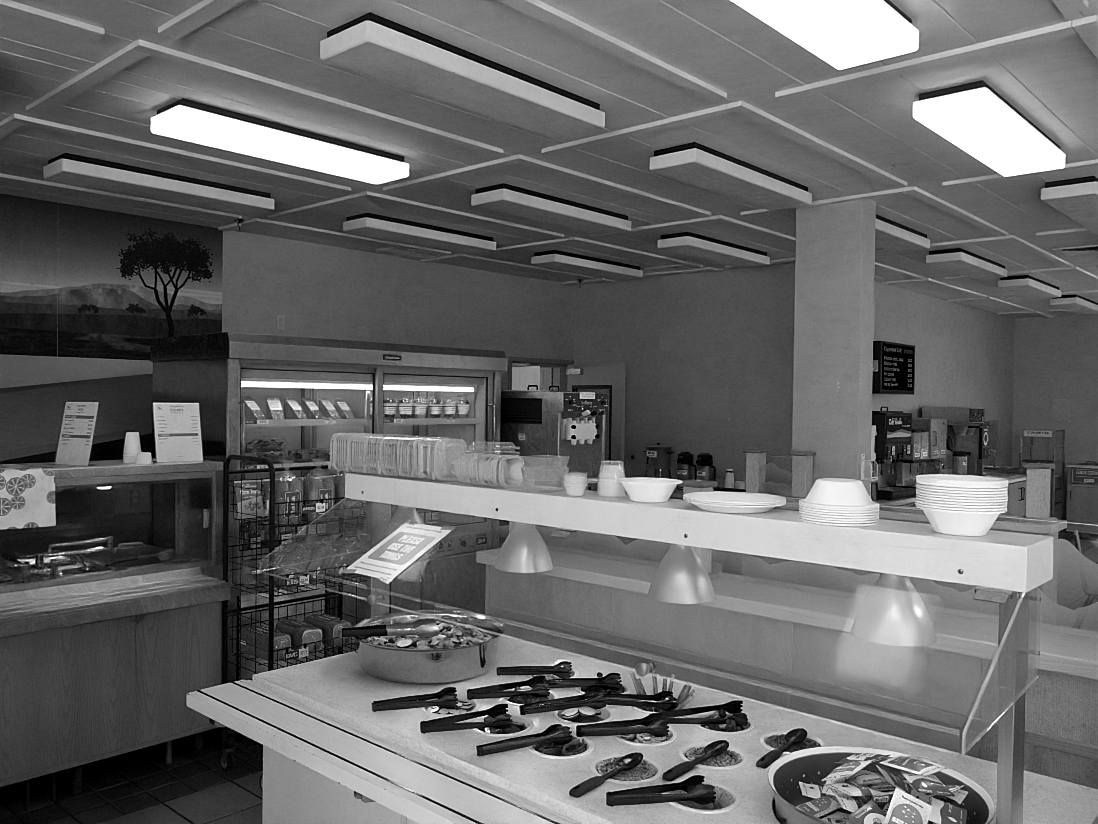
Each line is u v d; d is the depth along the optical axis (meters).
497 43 3.215
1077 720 2.743
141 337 6.404
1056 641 2.900
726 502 1.947
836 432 5.616
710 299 8.702
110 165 4.912
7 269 5.766
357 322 7.766
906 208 5.820
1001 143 4.006
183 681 4.188
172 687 4.150
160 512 4.824
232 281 6.907
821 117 3.997
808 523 1.838
